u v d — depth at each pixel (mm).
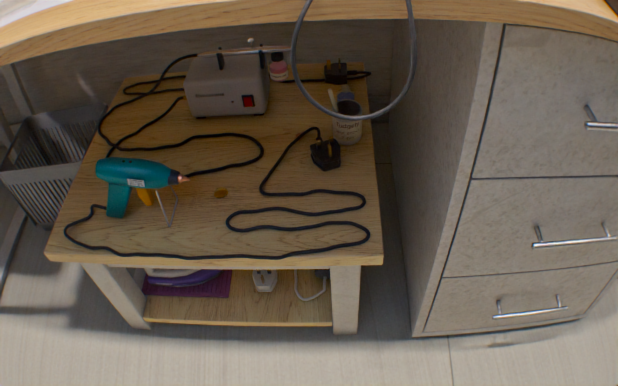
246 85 809
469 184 547
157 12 343
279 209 707
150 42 1166
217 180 763
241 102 838
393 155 1166
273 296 923
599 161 505
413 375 845
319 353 893
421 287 781
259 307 907
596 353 806
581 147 490
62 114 1102
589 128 420
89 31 352
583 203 567
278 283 943
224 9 343
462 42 470
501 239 629
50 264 1073
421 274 782
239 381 860
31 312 972
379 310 950
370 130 823
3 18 419
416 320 829
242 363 886
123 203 686
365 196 719
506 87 435
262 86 818
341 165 768
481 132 490
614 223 601
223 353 903
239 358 894
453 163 545
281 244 667
